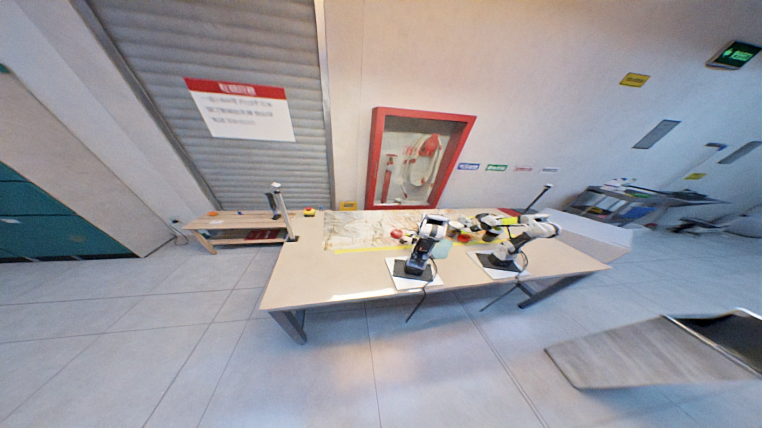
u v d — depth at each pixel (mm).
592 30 1156
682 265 2088
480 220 938
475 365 1037
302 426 784
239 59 1078
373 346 1090
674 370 670
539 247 1090
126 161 1358
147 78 1085
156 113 1190
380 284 747
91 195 1274
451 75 1232
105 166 1353
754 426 885
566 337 1223
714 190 2617
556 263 959
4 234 1235
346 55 1094
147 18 929
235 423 779
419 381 953
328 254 896
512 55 1196
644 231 2319
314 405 845
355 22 1002
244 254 1742
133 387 857
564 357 1017
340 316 1246
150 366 932
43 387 837
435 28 1059
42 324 1073
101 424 751
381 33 1046
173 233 1880
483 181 1942
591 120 1597
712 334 723
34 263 1472
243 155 1479
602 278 1788
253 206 1846
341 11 967
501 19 1067
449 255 957
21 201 1085
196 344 1035
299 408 833
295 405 841
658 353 707
